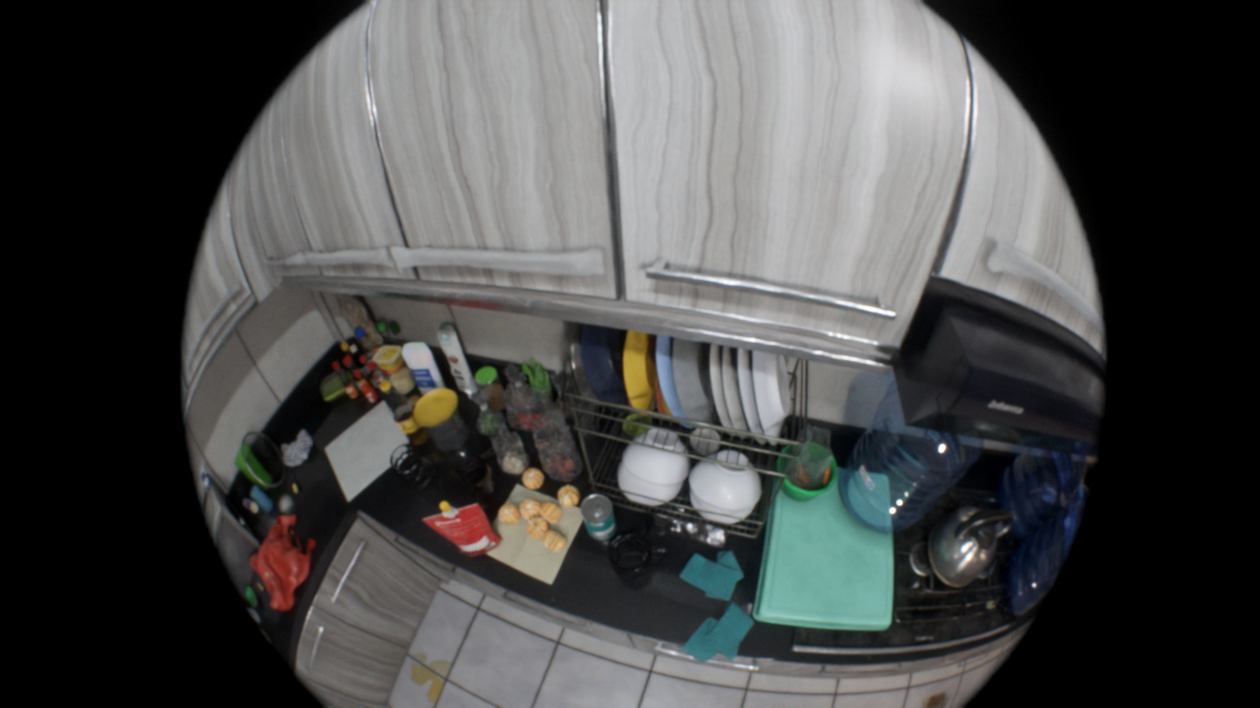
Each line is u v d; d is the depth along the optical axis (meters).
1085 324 0.249
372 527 1.068
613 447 1.121
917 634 0.632
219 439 0.745
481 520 0.811
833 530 0.849
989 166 0.233
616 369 0.749
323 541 0.840
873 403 0.920
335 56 0.285
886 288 0.374
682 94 0.305
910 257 0.339
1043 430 0.268
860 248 0.355
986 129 0.207
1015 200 0.237
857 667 0.784
